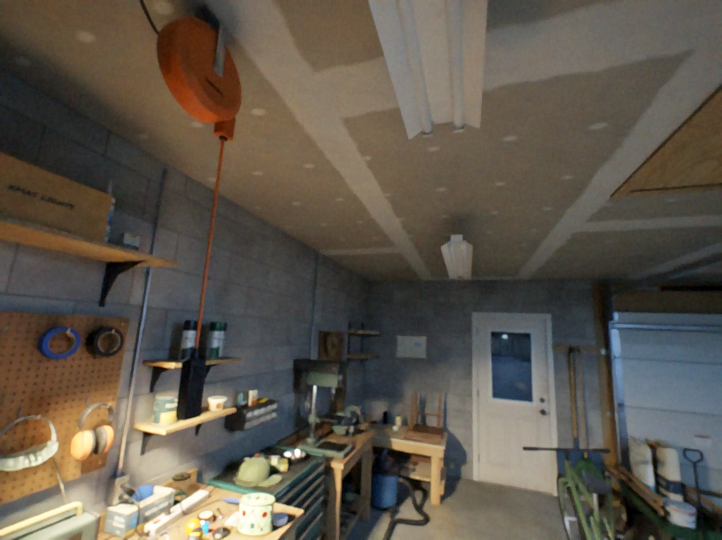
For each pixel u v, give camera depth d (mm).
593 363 3822
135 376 1441
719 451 3301
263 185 1820
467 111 836
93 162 1305
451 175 1602
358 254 3311
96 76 1068
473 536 2874
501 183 1659
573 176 1554
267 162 1566
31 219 916
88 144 1288
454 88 735
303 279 2975
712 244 2447
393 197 1893
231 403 2059
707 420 3373
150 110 1225
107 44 942
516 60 927
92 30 898
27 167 910
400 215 2173
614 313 3795
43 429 1125
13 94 1076
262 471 1827
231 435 2057
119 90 1127
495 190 1740
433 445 3441
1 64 1037
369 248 3056
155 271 1563
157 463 1566
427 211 2080
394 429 3915
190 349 1575
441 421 4254
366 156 1469
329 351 3281
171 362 1471
